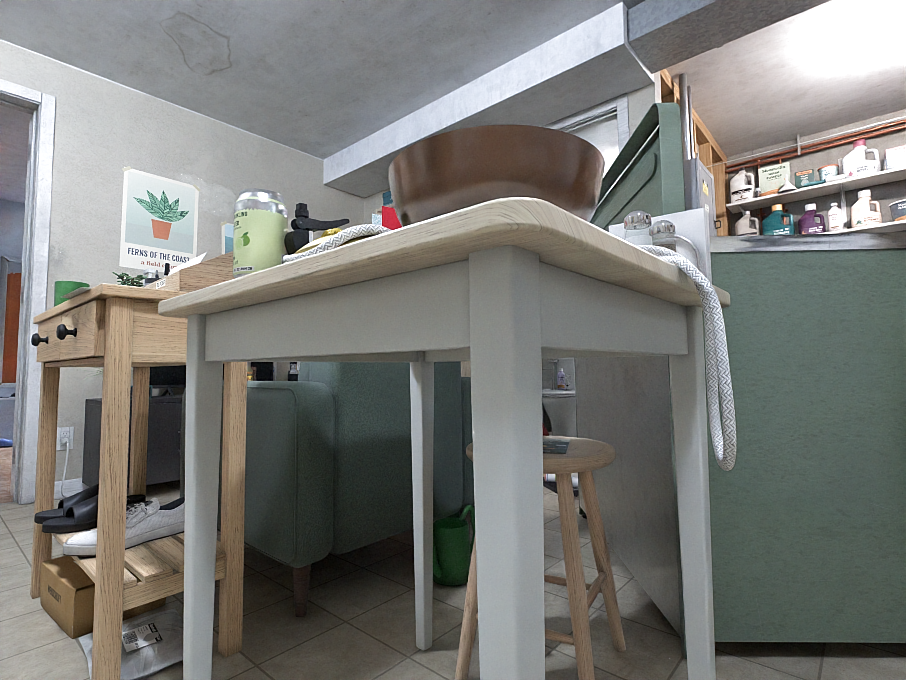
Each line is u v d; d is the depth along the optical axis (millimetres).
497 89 2605
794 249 1048
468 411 1674
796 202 3460
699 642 689
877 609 994
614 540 1500
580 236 349
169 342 999
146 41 2370
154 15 2199
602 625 1151
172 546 1102
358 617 1204
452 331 396
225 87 2761
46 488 1360
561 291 426
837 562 1003
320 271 442
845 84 2814
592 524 1044
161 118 2865
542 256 385
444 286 405
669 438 1062
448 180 380
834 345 1035
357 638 1109
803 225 3273
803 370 1033
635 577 1306
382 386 1381
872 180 3059
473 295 366
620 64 2287
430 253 370
